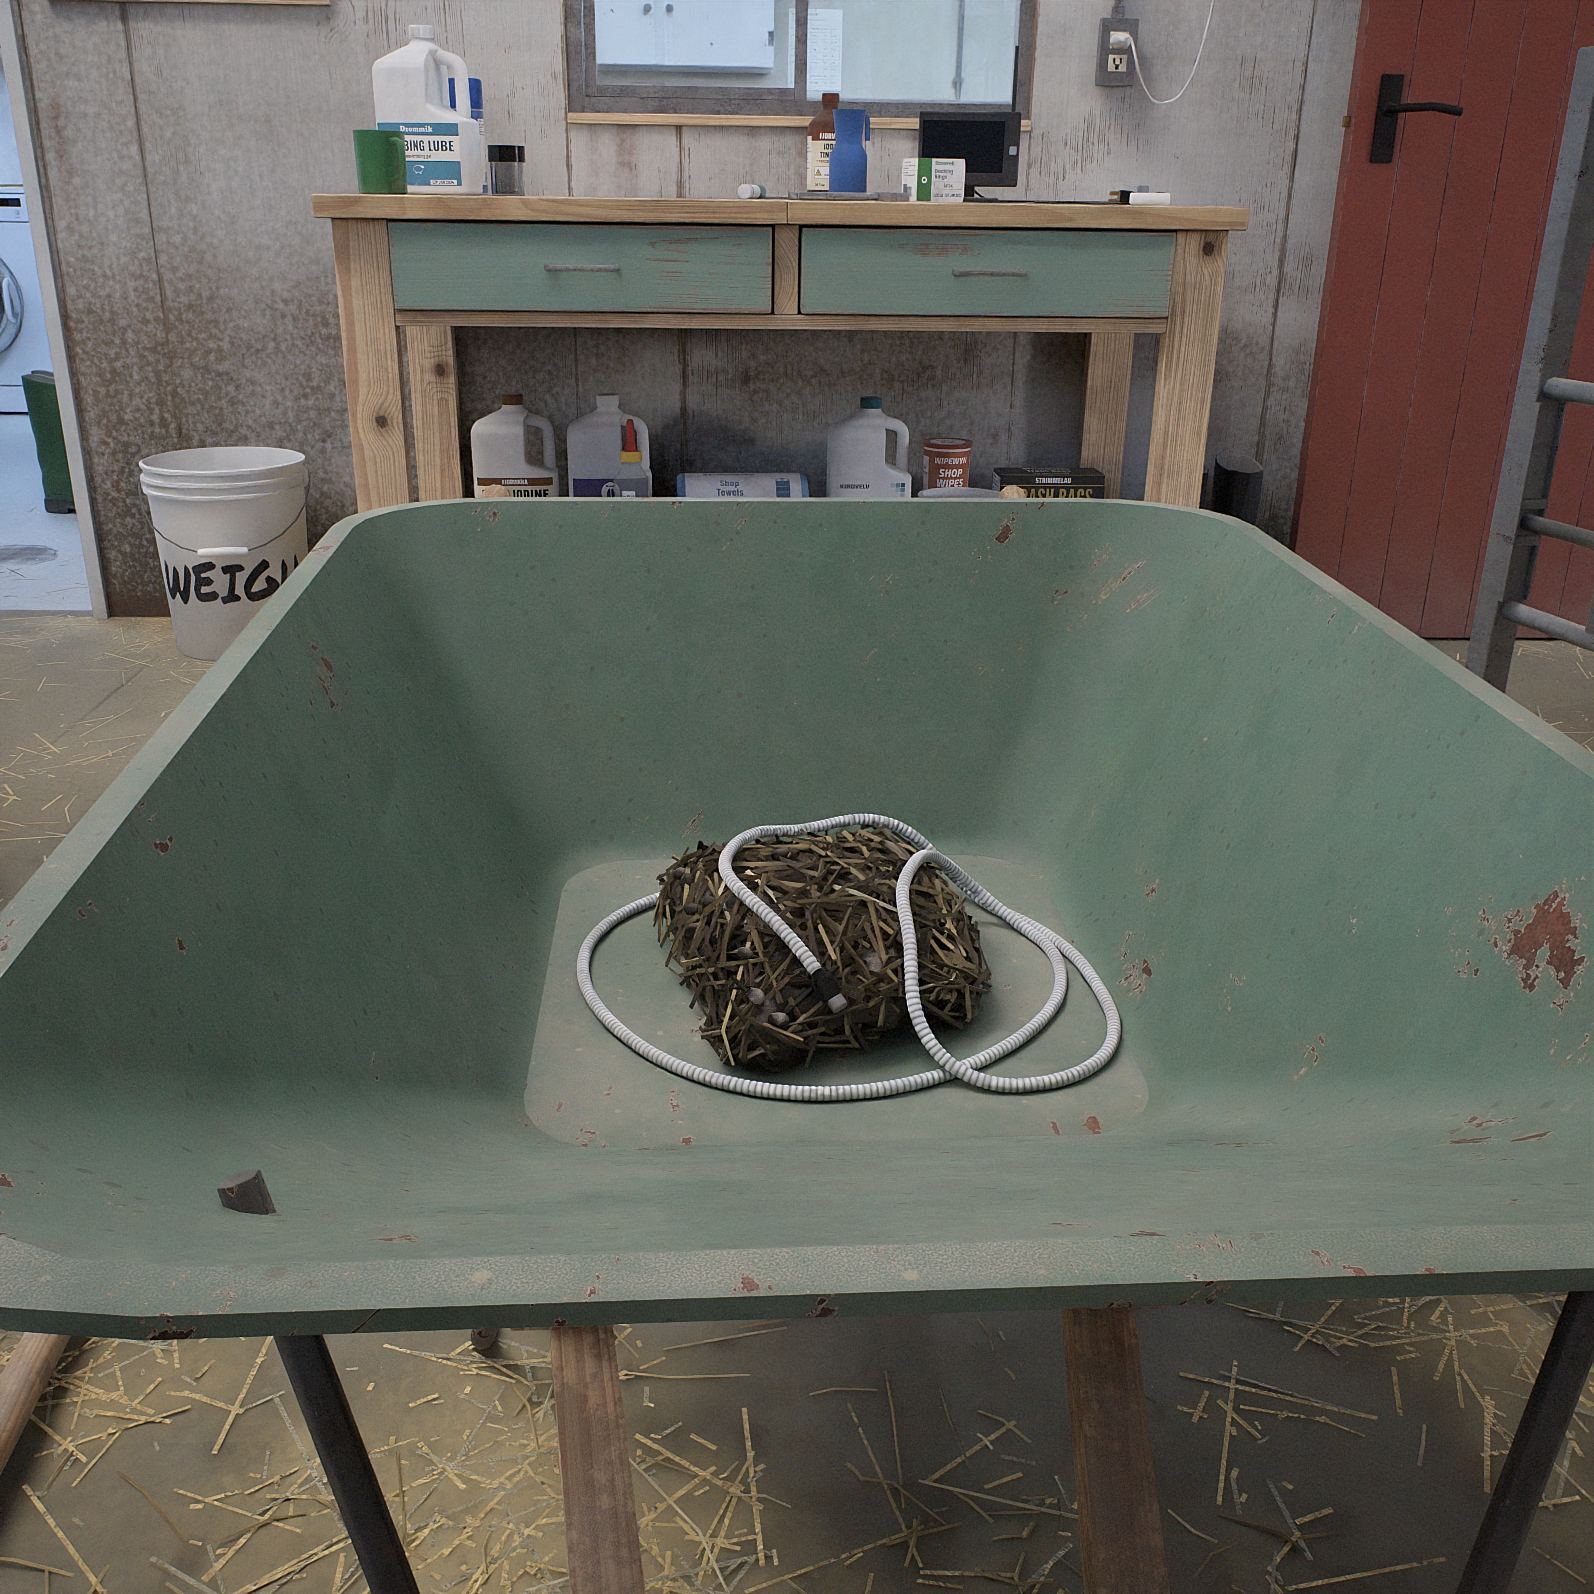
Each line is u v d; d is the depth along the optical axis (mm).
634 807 1102
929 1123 783
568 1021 875
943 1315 1243
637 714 1105
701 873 909
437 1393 1153
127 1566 1006
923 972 846
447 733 998
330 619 876
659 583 1111
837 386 3119
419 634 1036
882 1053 847
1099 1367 771
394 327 2477
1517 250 2904
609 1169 580
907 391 3130
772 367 3099
